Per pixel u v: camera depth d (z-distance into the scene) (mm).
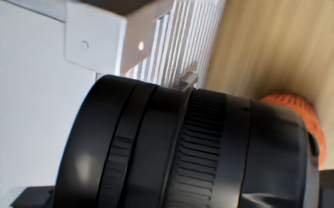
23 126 229
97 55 182
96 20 174
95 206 101
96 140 103
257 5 319
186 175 99
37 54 199
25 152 239
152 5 189
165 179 99
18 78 212
